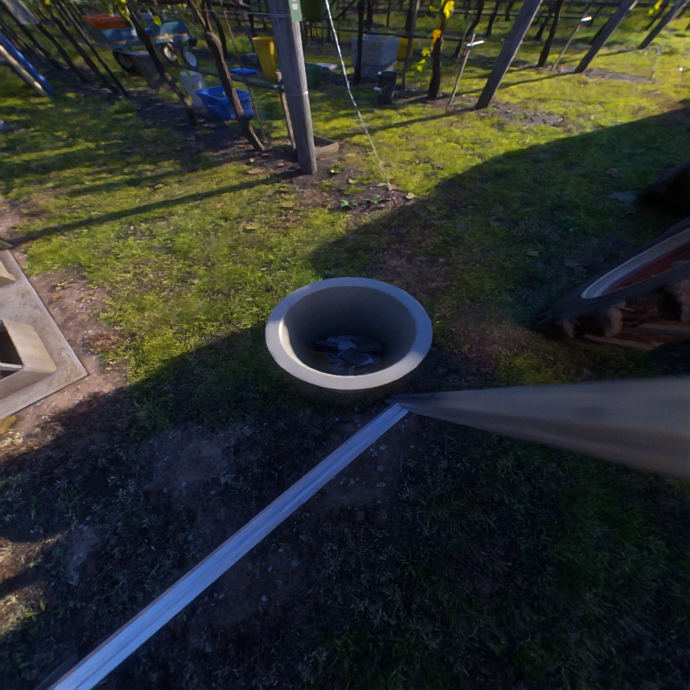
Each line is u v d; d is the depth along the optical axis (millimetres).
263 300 1002
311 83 2744
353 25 5323
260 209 1386
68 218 1387
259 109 2387
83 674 354
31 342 878
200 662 489
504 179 1531
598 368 817
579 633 493
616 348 857
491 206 1351
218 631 510
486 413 197
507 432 200
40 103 2573
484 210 1335
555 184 1477
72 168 1733
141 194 1502
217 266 1135
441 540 582
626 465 657
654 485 621
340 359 766
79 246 1239
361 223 1294
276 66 2711
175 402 773
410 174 1596
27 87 2995
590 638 496
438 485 643
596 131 1882
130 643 369
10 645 506
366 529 600
